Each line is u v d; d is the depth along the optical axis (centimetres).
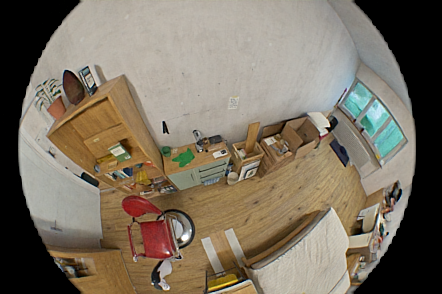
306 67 94.9
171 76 69.3
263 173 182.1
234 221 151.9
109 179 92.6
